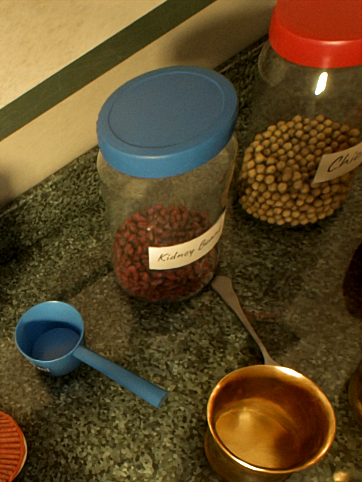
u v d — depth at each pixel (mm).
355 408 377
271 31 357
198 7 453
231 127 324
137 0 417
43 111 455
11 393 489
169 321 473
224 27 485
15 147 470
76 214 568
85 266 534
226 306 462
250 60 519
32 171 503
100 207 566
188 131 323
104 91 472
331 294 437
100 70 452
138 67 470
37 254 562
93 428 446
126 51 450
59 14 393
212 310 465
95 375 470
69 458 440
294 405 350
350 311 425
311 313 435
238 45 512
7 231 533
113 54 446
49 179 514
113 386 459
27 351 484
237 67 517
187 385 438
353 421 385
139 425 435
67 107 465
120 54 450
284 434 393
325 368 410
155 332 472
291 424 372
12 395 487
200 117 326
